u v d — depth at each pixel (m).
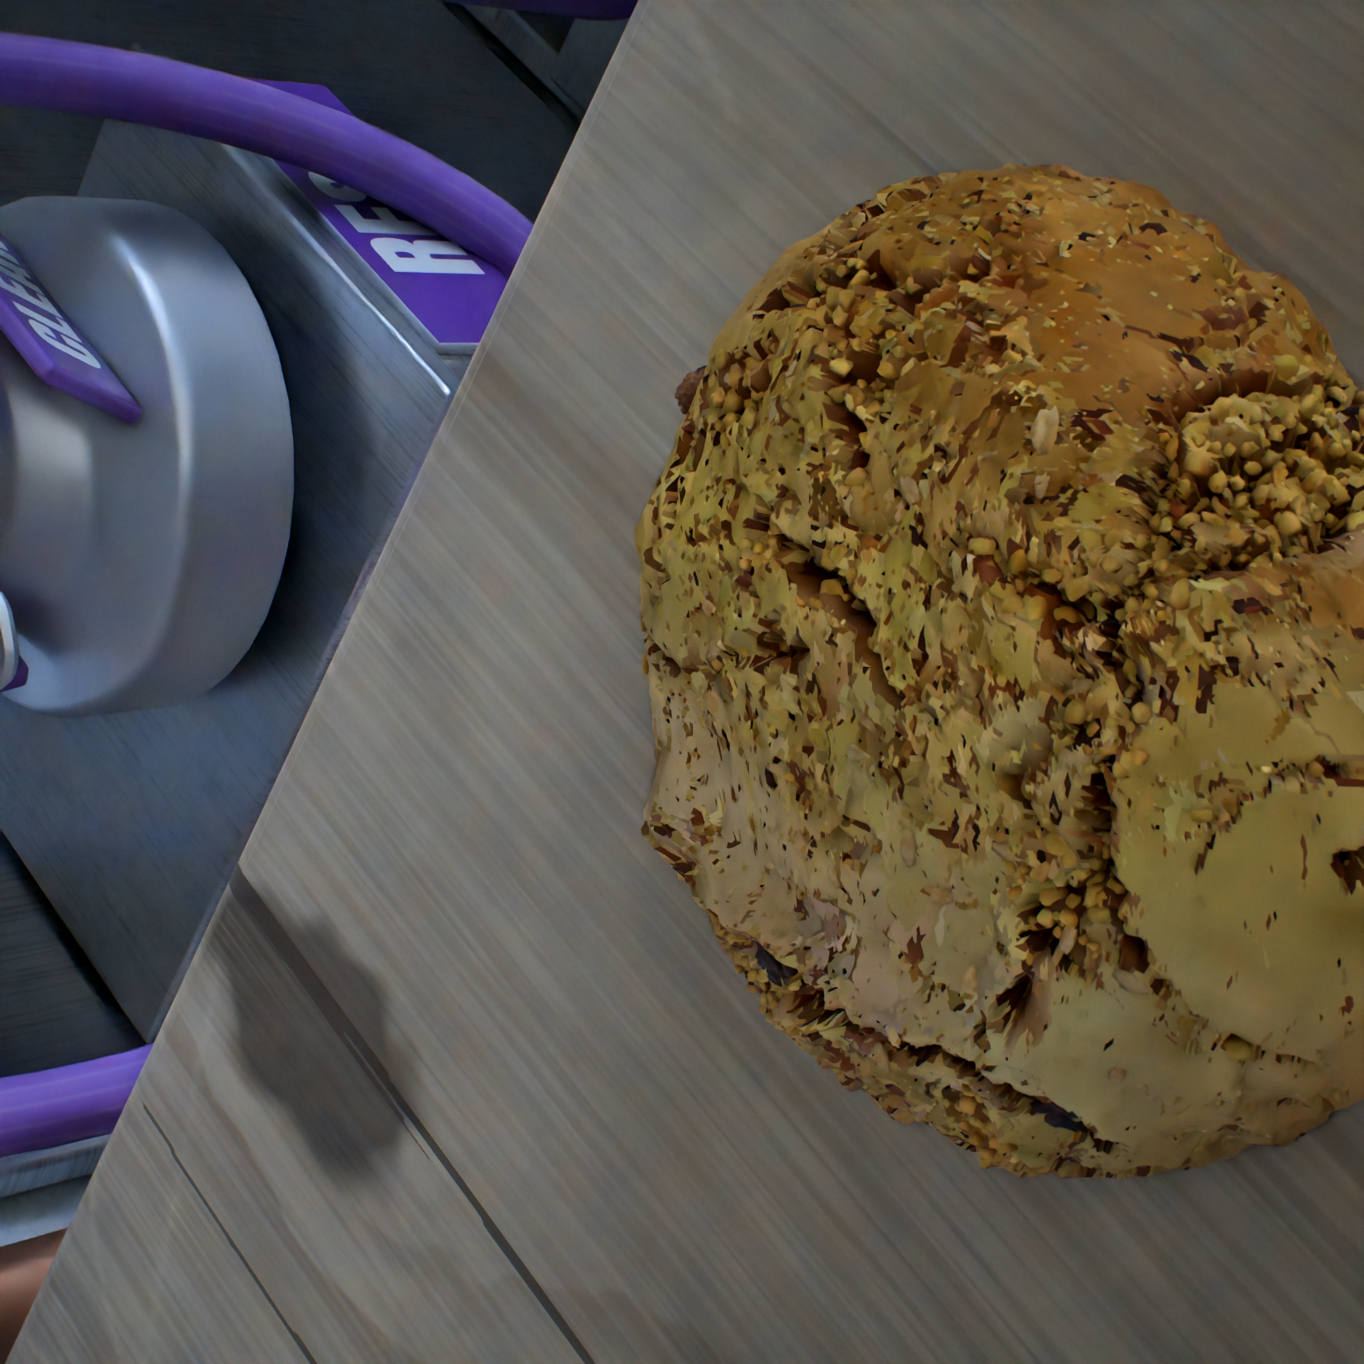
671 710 0.199
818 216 0.208
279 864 0.265
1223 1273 0.191
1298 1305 0.187
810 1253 0.219
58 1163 0.401
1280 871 0.165
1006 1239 0.205
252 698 0.394
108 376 0.356
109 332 0.362
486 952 0.244
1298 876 0.165
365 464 0.371
